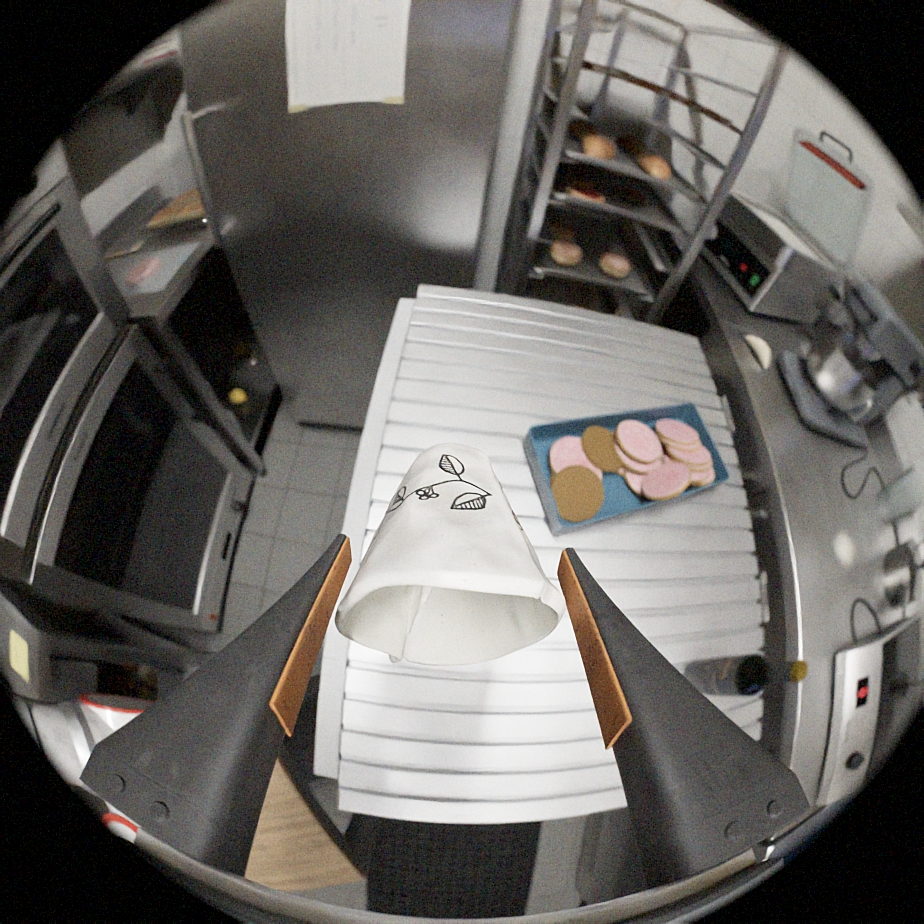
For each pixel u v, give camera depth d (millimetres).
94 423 493
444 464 157
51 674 263
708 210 590
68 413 408
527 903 632
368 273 783
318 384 1166
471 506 135
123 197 708
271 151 492
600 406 618
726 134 724
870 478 599
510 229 1185
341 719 355
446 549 109
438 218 655
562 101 447
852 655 339
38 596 525
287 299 848
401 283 808
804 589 448
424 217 653
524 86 759
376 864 702
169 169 876
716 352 793
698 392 654
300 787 345
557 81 726
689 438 532
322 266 762
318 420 1363
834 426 604
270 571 1198
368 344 995
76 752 112
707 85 585
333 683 374
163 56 346
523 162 947
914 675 250
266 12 213
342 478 1400
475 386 599
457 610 173
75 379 415
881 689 258
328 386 1173
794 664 239
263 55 299
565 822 851
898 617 412
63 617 661
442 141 505
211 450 990
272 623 84
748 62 427
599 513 504
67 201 247
